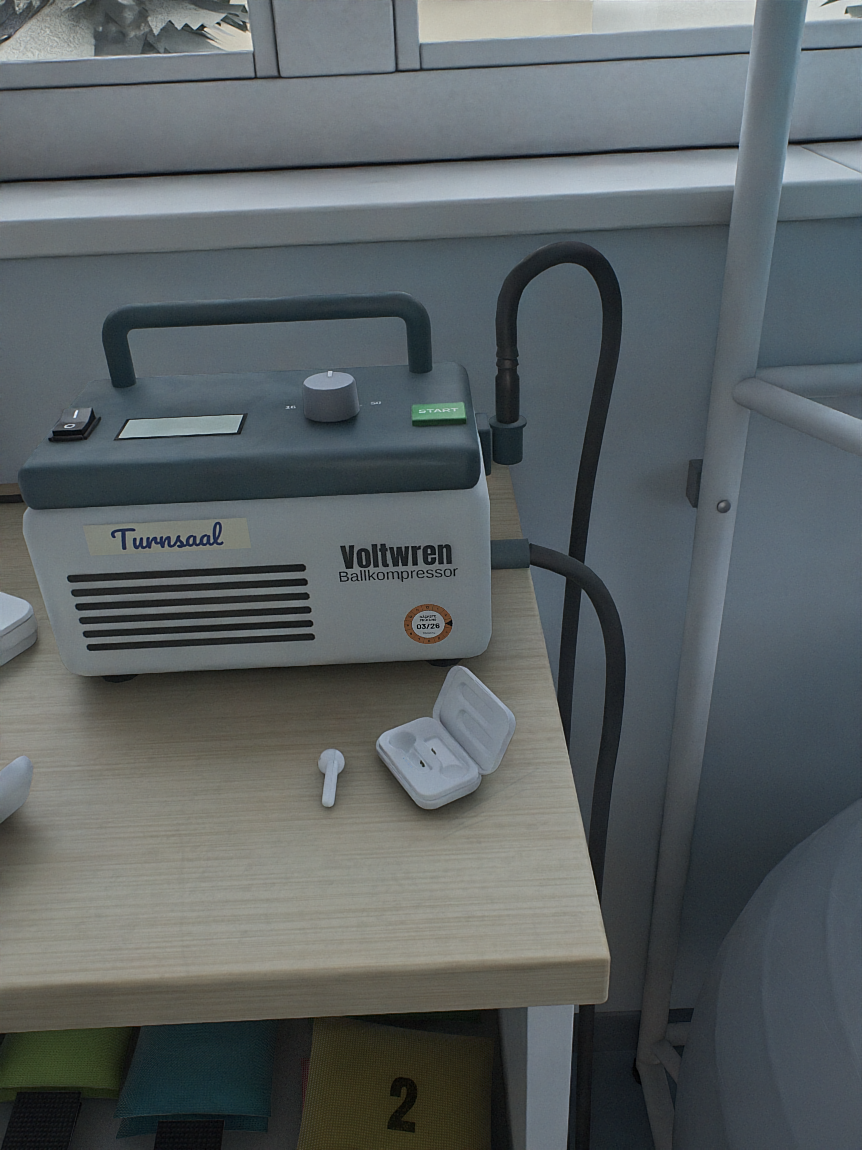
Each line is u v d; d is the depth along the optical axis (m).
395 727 0.465
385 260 0.645
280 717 0.475
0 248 0.620
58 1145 0.596
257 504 0.446
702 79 0.710
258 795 0.430
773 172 0.577
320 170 0.726
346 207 0.612
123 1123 0.619
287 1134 0.616
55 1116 0.608
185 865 0.397
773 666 0.830
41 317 0.660
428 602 0.471
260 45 0.696
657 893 0.918
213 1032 0.631
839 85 0.714
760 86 0.555
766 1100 0.557
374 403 0.484
